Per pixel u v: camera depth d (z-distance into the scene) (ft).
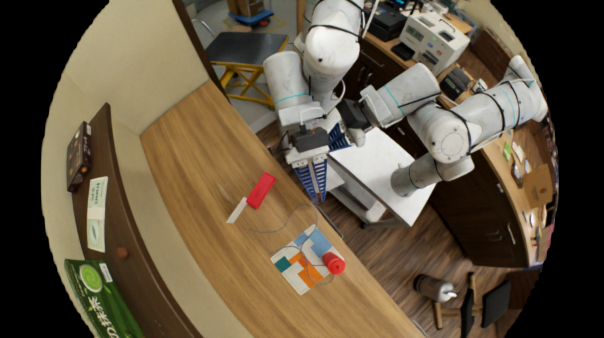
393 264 4.756
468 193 3.480
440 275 4.573
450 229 4.972
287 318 2.060
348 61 0.922
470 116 0.889
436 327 4.036
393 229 5.036
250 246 2.326
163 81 2.444
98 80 1.442
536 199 1.928
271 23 7.687
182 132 2.796
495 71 7.048
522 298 2.025
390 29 2.929
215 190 2.528
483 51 6.952
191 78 2.822
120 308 0.570
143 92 2.293
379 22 2.932
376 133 3.114
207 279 2.188
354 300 2.120
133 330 0.536
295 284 2.188
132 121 2.502
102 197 0.789
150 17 1.410
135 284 0.679
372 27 3.112
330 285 2.186
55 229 0.444
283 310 2.093
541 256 3.327
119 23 1.075
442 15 4.446
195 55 2.501
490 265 3.509
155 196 2.357
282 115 1.283
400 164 2.816
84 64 1.005
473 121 0.883
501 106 0.741
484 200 3.080
